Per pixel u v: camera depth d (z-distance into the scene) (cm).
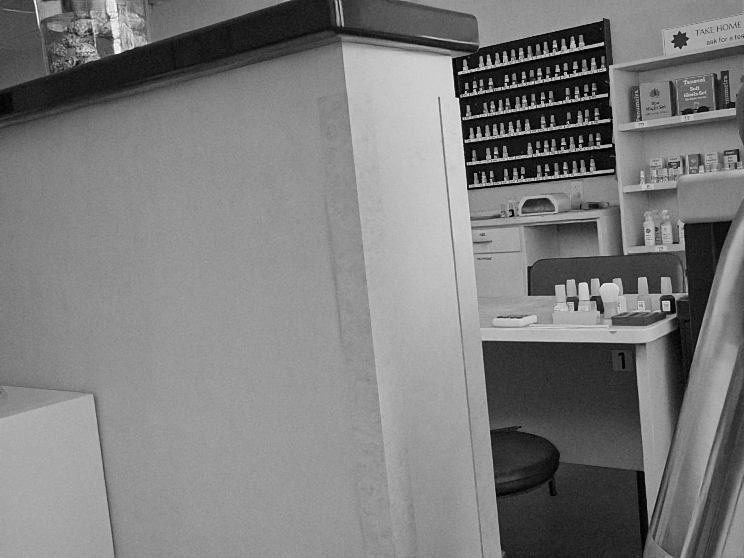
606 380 211.6
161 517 70.1
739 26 400.4
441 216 60.7
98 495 73.4
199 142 61.6
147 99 64.4
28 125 74.3
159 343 67.3
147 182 65.7
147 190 65.8
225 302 62.2
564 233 495.5
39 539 69.2
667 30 420.2
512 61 494.9
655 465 175.2
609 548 254.0
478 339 63.7
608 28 464.0
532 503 296.4
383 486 55.2
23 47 785.3
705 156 436.4
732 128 433.2
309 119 55.2
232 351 62.4
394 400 55.7
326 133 54.3
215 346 63.4
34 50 789.9
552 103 483.4
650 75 454.4
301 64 55.0
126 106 66.0
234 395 62.9
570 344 216.2
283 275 58.3
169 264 65.4
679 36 417.2
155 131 64.4
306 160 55.8
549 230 490.3
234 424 63.3
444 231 60.9
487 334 190.4
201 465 66.2
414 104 58.5
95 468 73.3
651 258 264.6
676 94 429.2
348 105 52.9
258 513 62.9
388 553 55.7
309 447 58.9
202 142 61.4
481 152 522.7
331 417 57.3
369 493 56.0
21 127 75.0
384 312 55.1
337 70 53.3
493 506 64.7
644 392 174.5
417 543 57.2
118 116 66.8
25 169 75.5
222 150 60.3
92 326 72.5
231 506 64.7
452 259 61.6
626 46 461.8
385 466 54.9
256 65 57.3
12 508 67.5
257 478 62.5
